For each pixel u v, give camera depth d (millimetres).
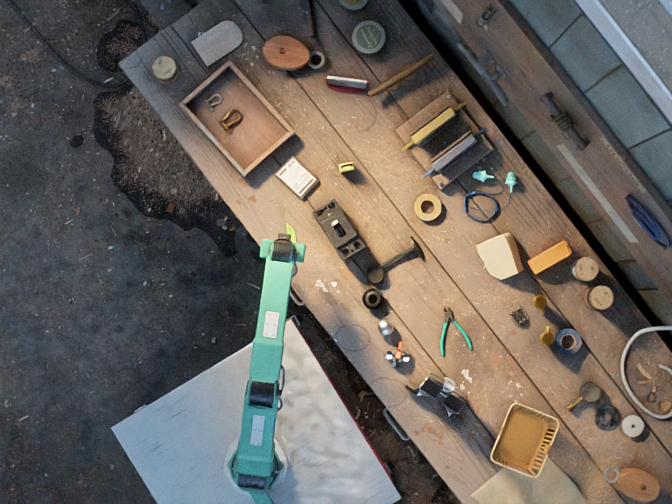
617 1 2800
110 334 5107
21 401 5093
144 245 5120
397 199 4282
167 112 4276
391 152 4286
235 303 5120
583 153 3679
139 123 5119
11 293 5104
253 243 5128
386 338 4268
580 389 4262
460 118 4263
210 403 4360
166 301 5115
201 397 4360
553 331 4279
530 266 4259
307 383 4368
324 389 4369
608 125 3372
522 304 4279
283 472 4313
